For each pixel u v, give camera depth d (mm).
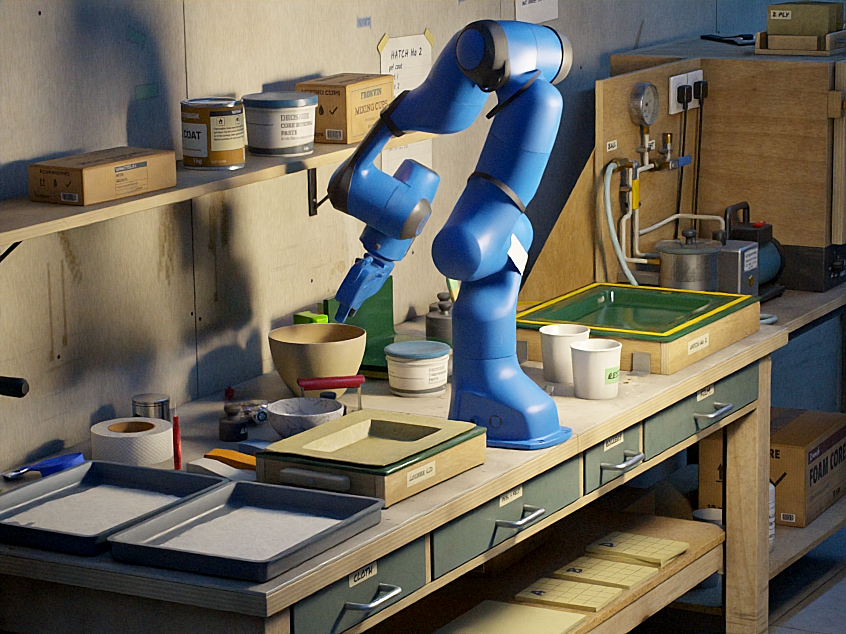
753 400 5080
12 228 3788
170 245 4502
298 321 4713
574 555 5067
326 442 4057
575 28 5867
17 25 4072
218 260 4641
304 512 3847
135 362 4440
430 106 4283
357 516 3715
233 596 3500
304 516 3820
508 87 4147
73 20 4198
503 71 4123
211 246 4617
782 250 5707
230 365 4709
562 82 5833
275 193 4792
